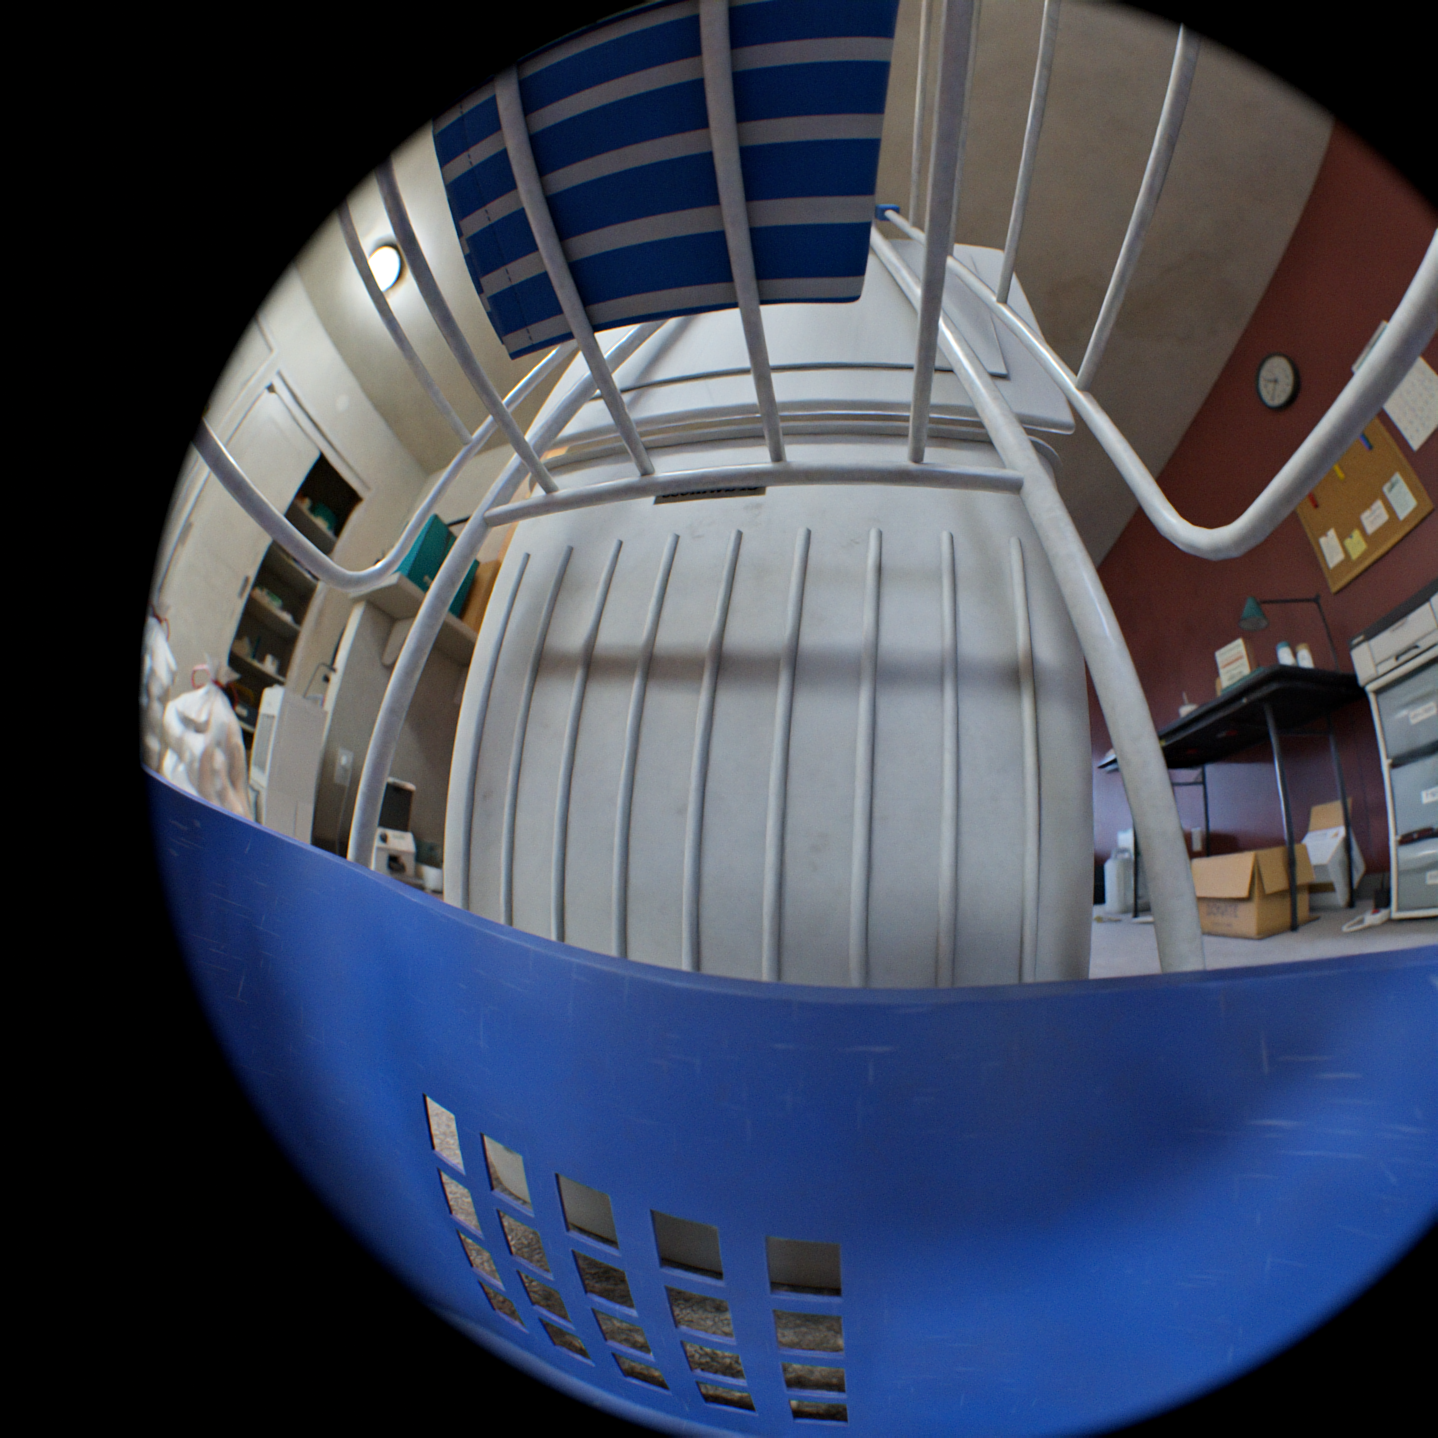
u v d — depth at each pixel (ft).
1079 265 3.968
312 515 3.379
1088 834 0.713
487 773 0.670
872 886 0.656
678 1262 0.401
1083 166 2.412
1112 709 0.533
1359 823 3.369
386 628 3.143
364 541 4.805
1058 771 0.713
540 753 0.687
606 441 6.988
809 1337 0.251
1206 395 5.557
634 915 0.624
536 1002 0.309
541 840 0.645
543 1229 0.166
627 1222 0.204
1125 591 9.597
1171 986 0.306
